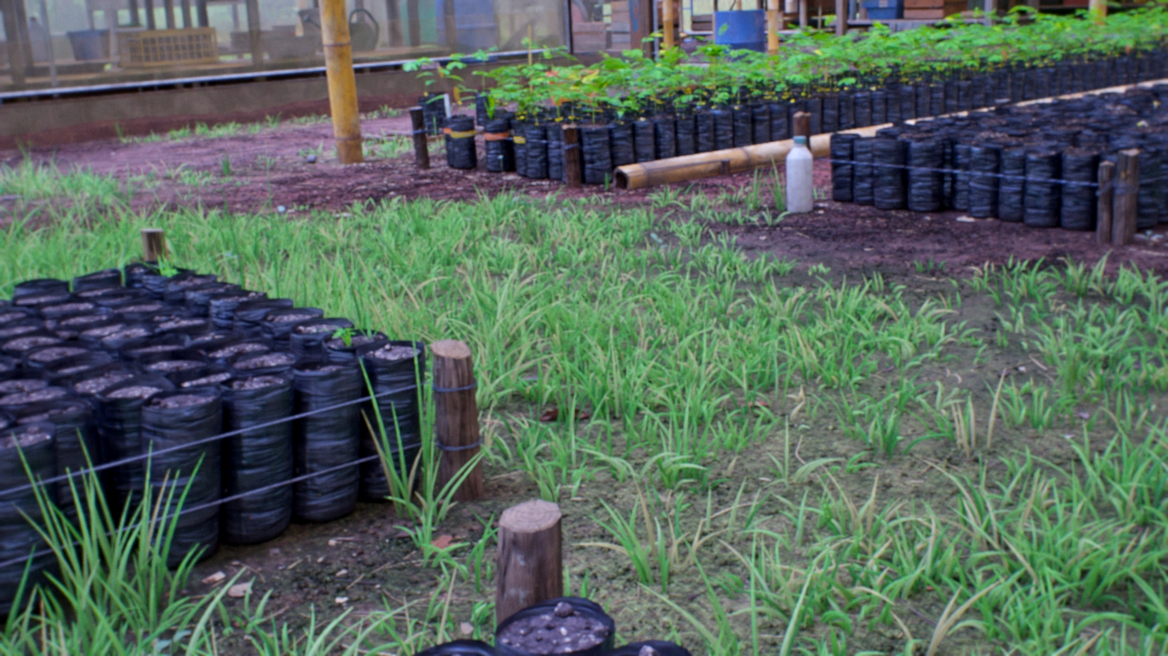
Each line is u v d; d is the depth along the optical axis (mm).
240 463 1506
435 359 1588
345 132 5023
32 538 1357
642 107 4738
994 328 2284
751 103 4736
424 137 4793
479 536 1522
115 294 2089
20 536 1351
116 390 1567
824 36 5890
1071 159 3048
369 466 1625
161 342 1780
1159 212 3118
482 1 8325
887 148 3433
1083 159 3033
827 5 15821
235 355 1662
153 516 1463
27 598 1364
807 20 12905
